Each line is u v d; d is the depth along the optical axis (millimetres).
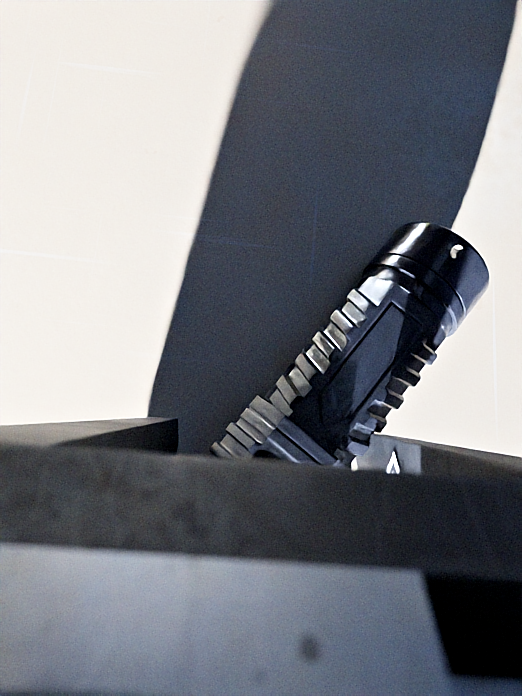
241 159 160
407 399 149
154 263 151
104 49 164
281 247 155
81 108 159
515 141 169
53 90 160
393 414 148
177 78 164
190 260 153
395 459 101
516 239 162
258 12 171
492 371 153
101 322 147
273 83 166
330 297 154
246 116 163
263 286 153
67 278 149
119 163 157
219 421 144
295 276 154
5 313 145
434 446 87
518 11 179
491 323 156
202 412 144
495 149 168
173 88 163
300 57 169
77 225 152
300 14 172
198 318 149
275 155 161
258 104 164
